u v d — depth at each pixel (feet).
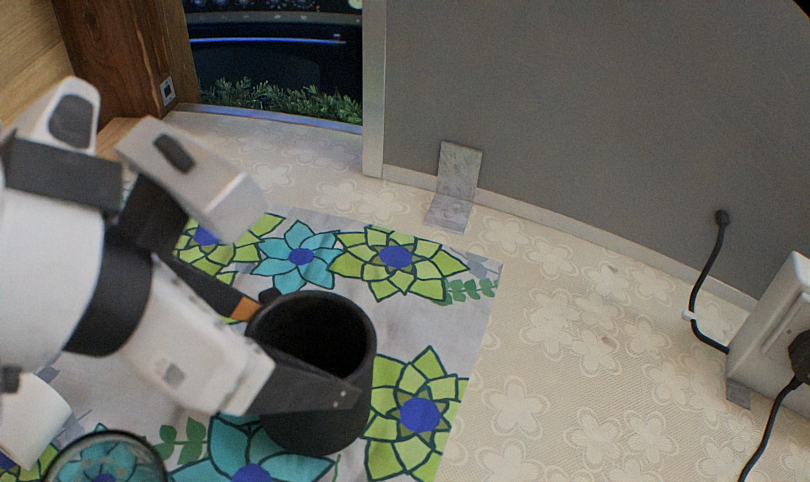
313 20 4.449
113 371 1.666
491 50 1.322
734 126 1.126
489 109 1.511
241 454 1.535
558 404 1.541
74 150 0.642
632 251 1.722
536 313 1.666
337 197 1.904
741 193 1.296
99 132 2.374
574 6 1.077
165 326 0.830
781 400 1.389
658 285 1.702
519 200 1.774
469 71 1.417
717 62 0.989
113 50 1.910
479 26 1.265
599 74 1.232
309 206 1.892
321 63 4.927
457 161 1.724
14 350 0.698
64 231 0.656
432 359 1.614
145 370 0.856
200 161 0.752
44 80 1.931
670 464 1.449
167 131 0.803
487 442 1.509
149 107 2.163
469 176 1.758
